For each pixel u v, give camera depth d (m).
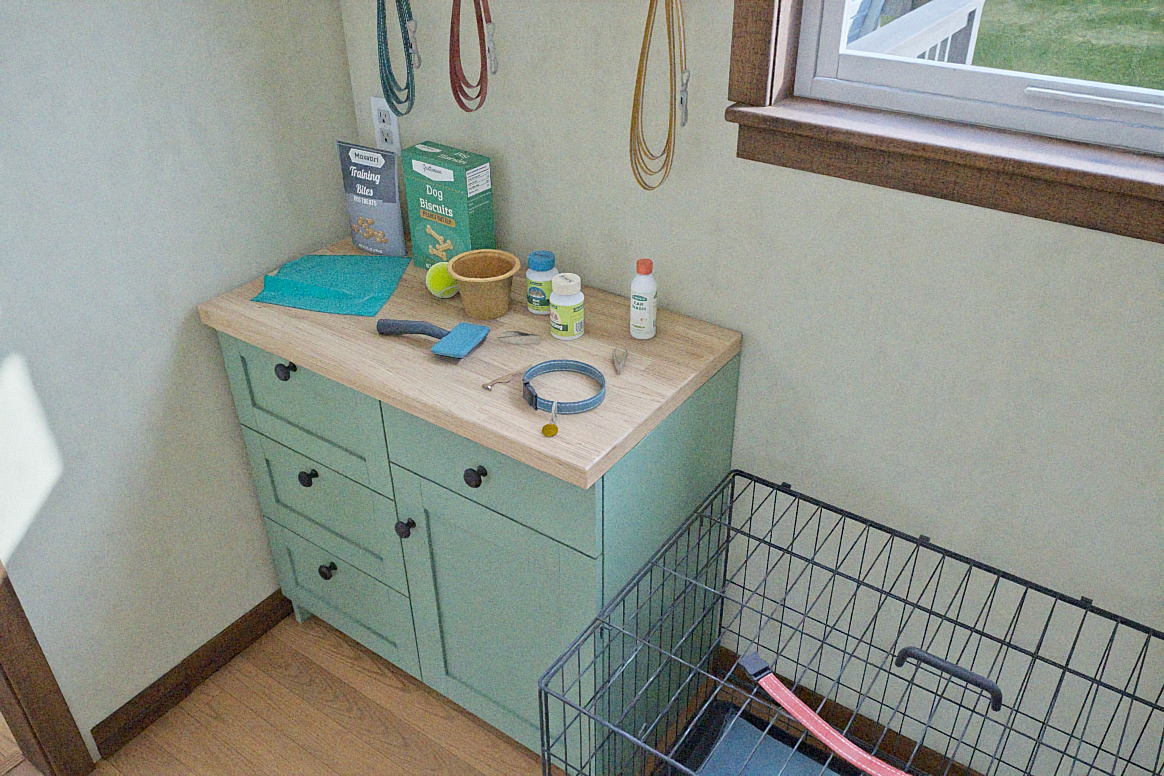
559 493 1.417
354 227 1.935
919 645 1.727
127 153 1.596
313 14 1.815
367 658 2.149
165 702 2.017
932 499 1.572
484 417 1.432
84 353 1.642
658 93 1.531
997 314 1.367
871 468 1.615
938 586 1.644
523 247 1.863
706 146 1.523
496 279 1.626
